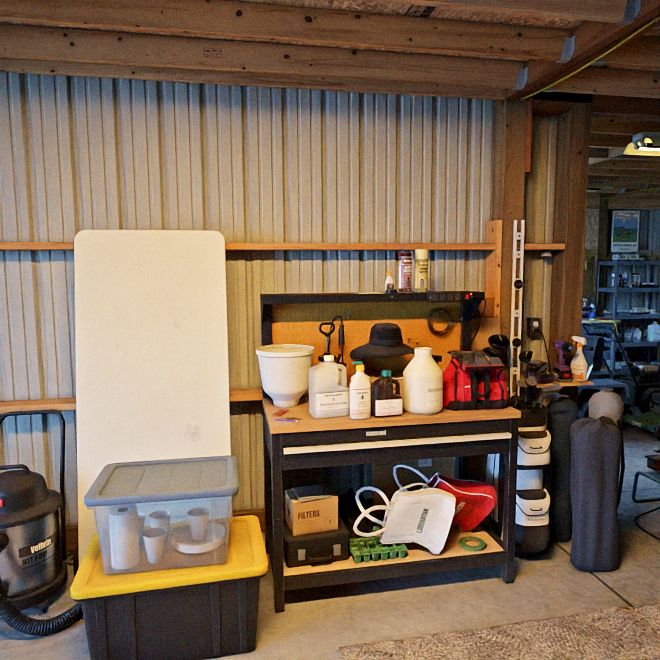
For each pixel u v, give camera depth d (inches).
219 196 124.08
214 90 121.33
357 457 101.61
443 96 127.01
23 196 116.18
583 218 136.00
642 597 105.80
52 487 124.29
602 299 321.61
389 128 129.79
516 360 136.55
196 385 114.18
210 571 87.72
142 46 105.16
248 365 129.68
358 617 100.30
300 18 94.65
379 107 128.79
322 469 135.52
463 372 107.42
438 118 132.13
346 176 129.01
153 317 113.32
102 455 109.94
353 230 130.69
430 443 102.97
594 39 97.95
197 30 91.68
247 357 129.17
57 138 116.33
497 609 102.38
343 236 130.38
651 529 133.12
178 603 86.81
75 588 83.28
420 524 108.61
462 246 130.62
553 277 141.06
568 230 135.55
